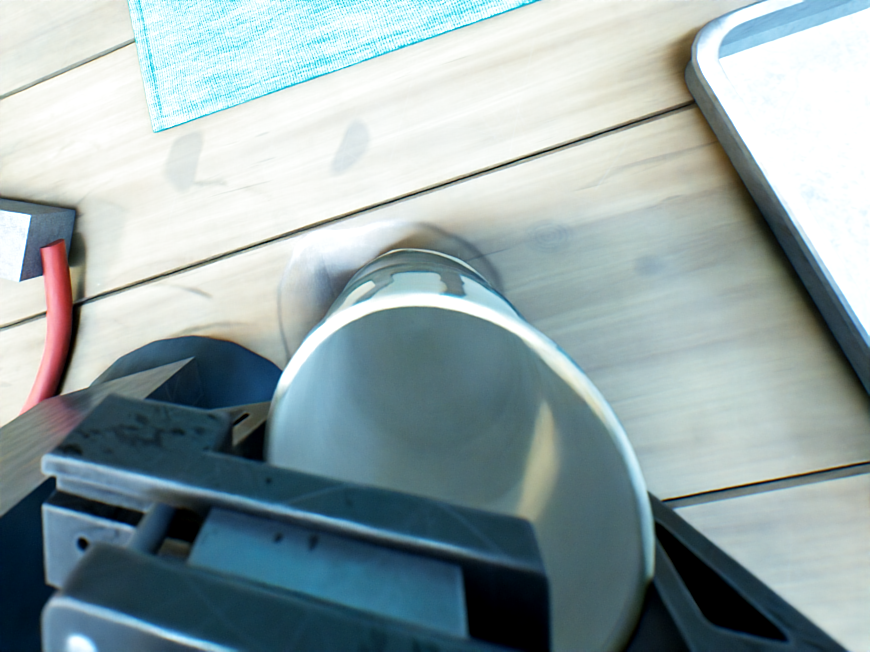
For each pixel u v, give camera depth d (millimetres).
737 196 161
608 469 84
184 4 231
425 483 126
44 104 246
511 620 56
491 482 120
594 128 177
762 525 143
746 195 161
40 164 238
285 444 98
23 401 214
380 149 196
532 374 124
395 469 129
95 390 167
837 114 158
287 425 99
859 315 125
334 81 207
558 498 98
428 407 156
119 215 221
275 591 53
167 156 221
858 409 143
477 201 182
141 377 164
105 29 245
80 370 210
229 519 64
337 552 59
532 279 172
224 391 173
